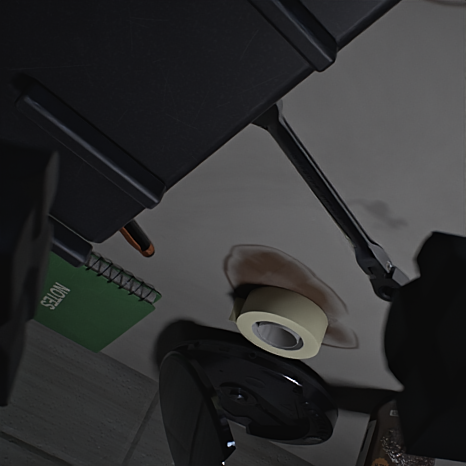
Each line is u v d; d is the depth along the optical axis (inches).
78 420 23.70
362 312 16.16
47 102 9.20
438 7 9.04
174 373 19.70
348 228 13.21
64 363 24.11
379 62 10.08
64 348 24.28
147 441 24.62
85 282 18.79
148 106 9.33
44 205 2.30
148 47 8.70
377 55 9.99
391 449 18.01
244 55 8.61
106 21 8.52
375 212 12.96
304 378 19.09
